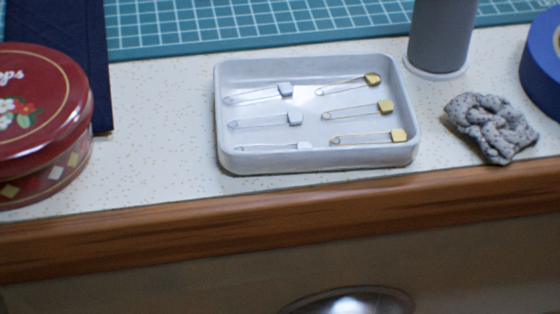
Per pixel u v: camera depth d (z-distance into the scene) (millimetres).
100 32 515
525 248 528
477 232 515
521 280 553
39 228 400
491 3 553
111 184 423
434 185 430
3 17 527
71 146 406
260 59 477
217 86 456
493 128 443
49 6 535
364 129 455
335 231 439
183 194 419
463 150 449
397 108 466
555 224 524
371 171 435
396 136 446
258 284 500
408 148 426
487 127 445
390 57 480
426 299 546
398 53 513
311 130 453
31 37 510
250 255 490
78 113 407
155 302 493
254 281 498
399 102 465
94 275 476
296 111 459
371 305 519
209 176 429
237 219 417
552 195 453
